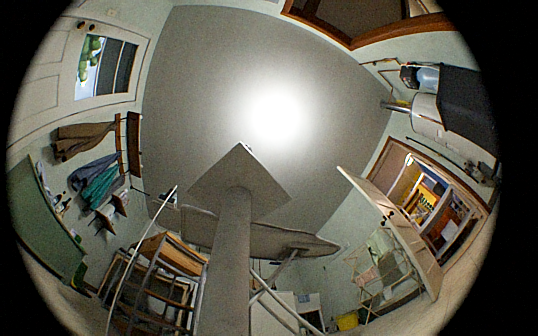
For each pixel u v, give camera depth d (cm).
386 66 85.9
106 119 92.0
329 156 187.1
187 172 199.3
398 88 105.0
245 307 19.8
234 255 29.8
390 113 147.8
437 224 105.3
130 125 132.3
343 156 186.7
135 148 147.7
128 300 73.9
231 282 23.4
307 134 172.8
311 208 234.6
